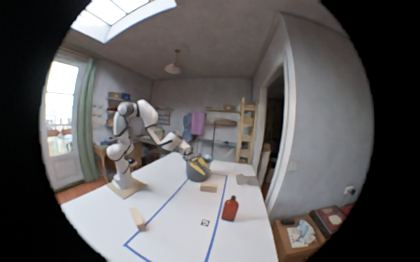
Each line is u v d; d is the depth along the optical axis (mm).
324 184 568
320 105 580
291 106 701
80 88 1119
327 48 495
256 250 296
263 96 1694
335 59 482
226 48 1464
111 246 198
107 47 1146
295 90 633
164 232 398
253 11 681
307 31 535
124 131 661
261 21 788
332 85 528
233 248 329
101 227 266
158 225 436
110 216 367
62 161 820
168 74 2759
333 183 535
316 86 579
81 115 1116
